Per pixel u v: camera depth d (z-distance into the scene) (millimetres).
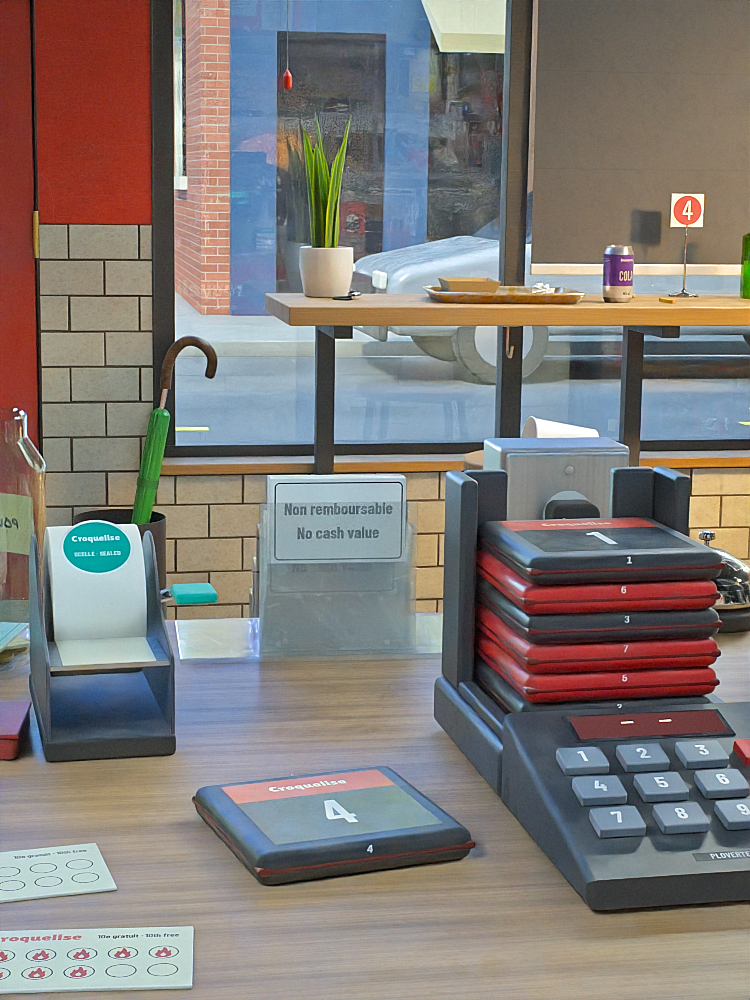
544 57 4137
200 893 773
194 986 685
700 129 4227
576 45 4145
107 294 3988
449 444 4273
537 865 810
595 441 1245
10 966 696
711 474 4304
